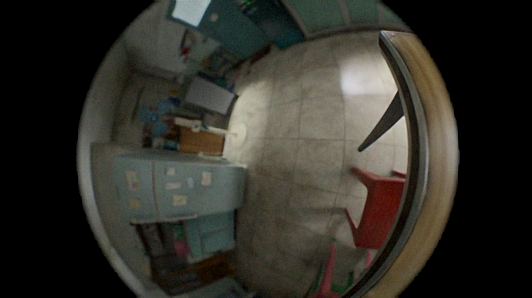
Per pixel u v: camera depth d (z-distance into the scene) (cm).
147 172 44.9
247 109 144.6
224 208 101.9
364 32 33.5
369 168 50.8
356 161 57.6
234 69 191.3
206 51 138.1
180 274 54.1
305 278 60.2
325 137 74.3
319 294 17.8
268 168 108.6
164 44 75.6
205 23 69.3
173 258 71.7
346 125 63.5
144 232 57.2
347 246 48.7
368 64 44.1
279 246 88.0
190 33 77.6
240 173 116.4
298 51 93.4
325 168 72.5
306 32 67.4
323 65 73.8
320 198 71.9
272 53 125.4
